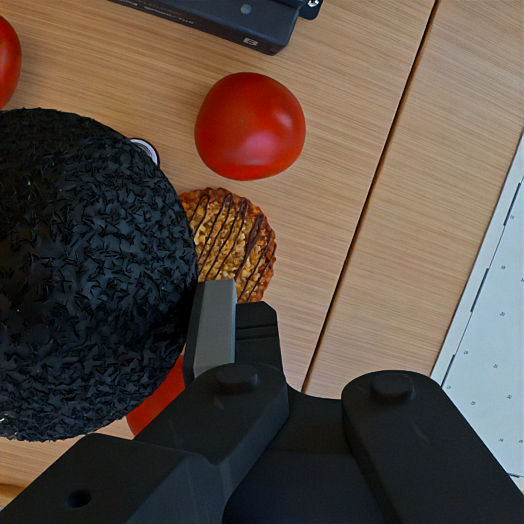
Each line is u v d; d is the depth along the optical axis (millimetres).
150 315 107
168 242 111
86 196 97
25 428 108
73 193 95
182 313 117
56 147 100
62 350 93
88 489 56
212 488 66
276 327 109
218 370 86
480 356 487
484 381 493
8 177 92
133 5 350
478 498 61
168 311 112
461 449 68
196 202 399
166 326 112
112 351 101
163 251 110
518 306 487
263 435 77
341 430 81
